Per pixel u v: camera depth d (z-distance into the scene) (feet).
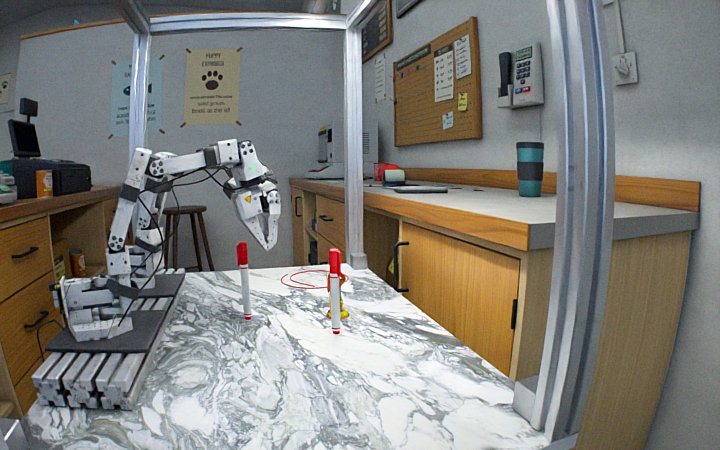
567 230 1.114
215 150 1.869
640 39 2.771
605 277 1.082
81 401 1.232
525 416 1.288
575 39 0.978
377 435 1.268
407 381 1.641
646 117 2.879
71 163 5.085
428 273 3.115
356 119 3.518
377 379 1.665
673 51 2.463
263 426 1.304
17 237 3.187
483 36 5.134
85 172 5.485
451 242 2.753
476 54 5.262
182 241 9.810
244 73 9.717
